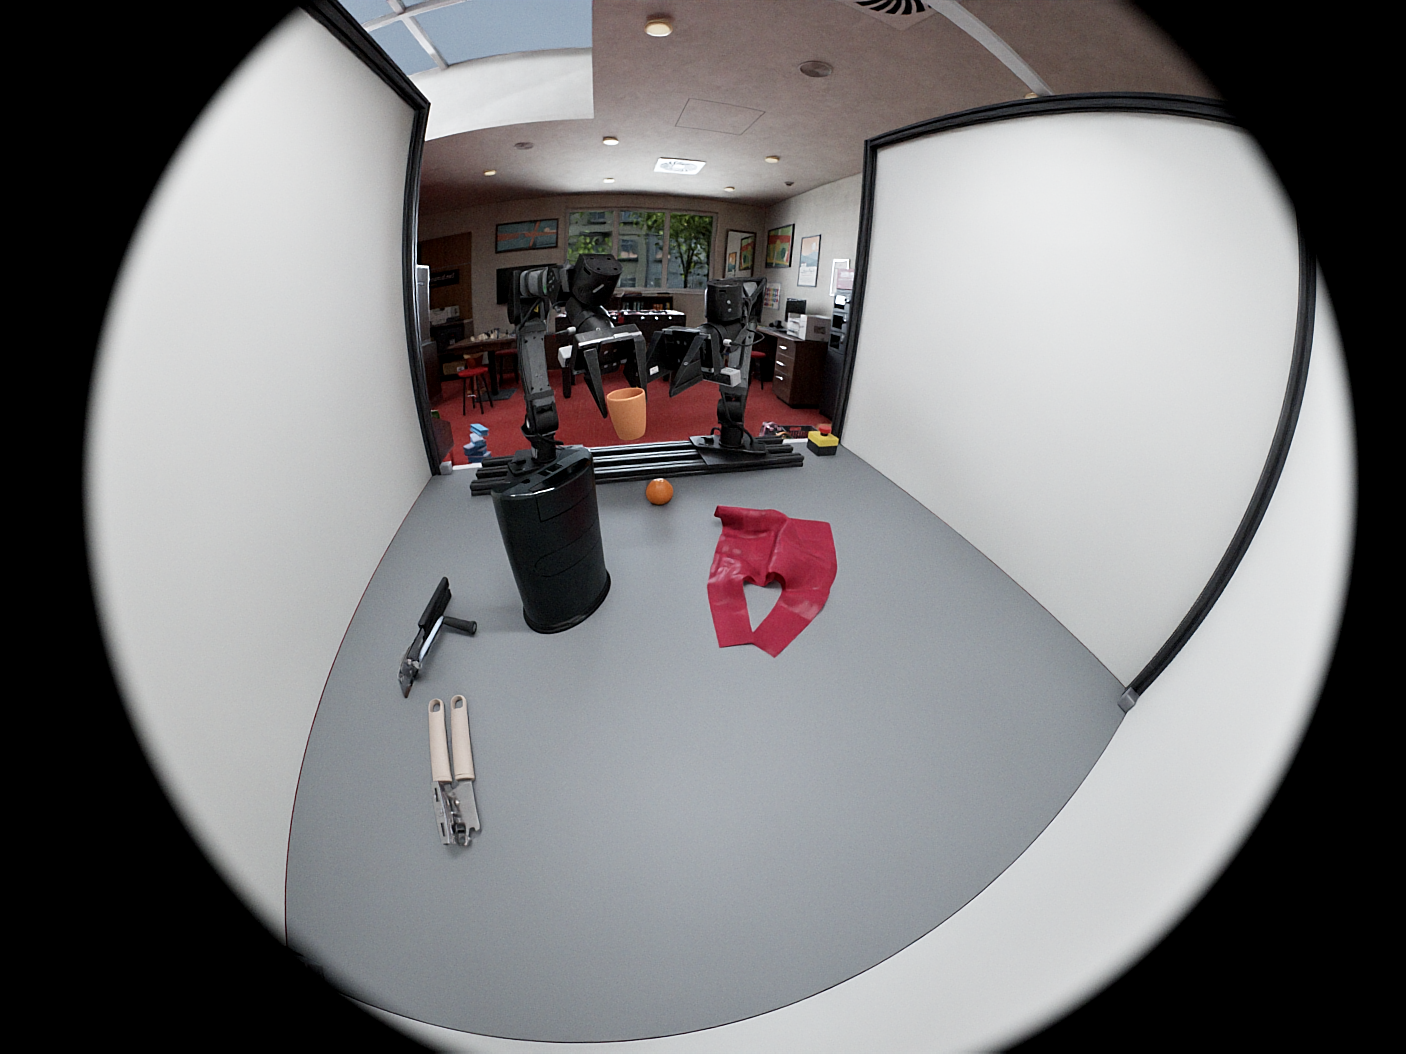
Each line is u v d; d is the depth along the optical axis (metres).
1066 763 0.272
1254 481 0.148
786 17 0.841
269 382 0.245
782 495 0.892
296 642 0.259
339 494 0.427
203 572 0.122
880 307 0.946
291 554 0.288
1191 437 0.260
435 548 0.604
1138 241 0.264
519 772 0.298
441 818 0.202
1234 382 0.168
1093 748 0.273
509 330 5.087
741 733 0.383
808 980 0.120
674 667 0.464
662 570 0.635
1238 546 0.169
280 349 0.257
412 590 0.500
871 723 0.390
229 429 0.176
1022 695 0.391
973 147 0.497
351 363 0.453
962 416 0.746
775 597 0.595
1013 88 0.827
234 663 0.136
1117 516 0.406
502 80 1.562
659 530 0.737
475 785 0.268
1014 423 0.615
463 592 0.523
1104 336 0.389
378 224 0.438
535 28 1.187
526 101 1.760
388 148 0.364
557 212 4.427
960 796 0.280
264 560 0.230
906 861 0.224
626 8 0.768
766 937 0.167
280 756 0.148
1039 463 0.567
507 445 2.764
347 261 0.375
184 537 0.100
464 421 3.224
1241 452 0.170
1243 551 0.157
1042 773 0.273
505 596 0.534
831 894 0.205
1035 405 0.560
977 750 0.331
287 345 0.271
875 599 0.595
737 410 0.932
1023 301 0.535
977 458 0.719
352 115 0.212
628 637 0.501
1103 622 0.417
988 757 0.318
